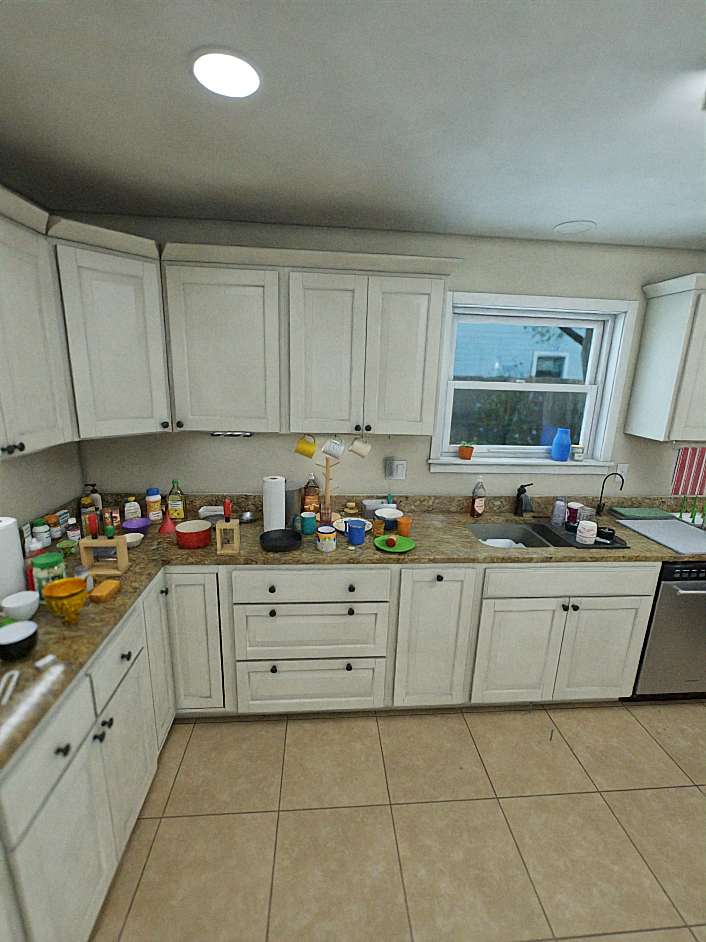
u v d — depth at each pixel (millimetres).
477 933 1335
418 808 1716
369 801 1738
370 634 1986
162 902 1387
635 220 1903
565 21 846
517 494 2504
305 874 1478
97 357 1706
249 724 2094
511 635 2047
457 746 2008
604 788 1823
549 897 1434
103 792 1291
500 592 1985
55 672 1138
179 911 1366
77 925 1155
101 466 2335
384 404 2053
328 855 1539
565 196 1675
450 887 1454
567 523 2317
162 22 881
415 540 2110
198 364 1936
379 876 1480
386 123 1220
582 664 2125
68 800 1115
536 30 871
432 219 1979
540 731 2108
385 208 1864
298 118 1209
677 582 2050
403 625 1983
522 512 2514
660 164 1398
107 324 1711
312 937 1314
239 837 1588
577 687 2166
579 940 1325
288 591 1890
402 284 1923
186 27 892
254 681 1996
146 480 2375
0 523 1422
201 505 2416
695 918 1387
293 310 1912
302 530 2139
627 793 1804
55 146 1408
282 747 1973
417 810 1708
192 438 2339
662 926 1365
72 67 1025
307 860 1521
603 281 2313
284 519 2157
